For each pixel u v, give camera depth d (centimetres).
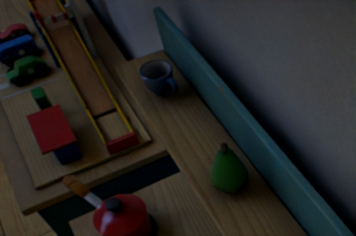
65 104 115.1
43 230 156.3
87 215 91.6
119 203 80.1
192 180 57.0
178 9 70.3
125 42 131.1
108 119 111.9
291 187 50.0
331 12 35.2
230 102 55.3
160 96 65.9
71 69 113.7
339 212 52.3
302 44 41.5
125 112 113.4
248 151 58.1
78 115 112.7
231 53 58.9
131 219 81.6
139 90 67.1
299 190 48.1
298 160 55.9
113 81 120.4
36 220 158.8
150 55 72.0
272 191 56.0
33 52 124.4
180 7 68.9
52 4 120.3
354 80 36.8
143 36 104.1
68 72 113.4
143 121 113.2
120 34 132.3
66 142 98.0
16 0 145.7
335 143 45.0
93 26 137.2
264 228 52.8
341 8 33.9
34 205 98.3
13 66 123.7
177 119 63.5
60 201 101.2
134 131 109.5
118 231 80.8
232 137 61.7
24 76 118.6
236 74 61.0
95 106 112.7
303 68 43.5
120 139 103.3
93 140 107.7
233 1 50.6
